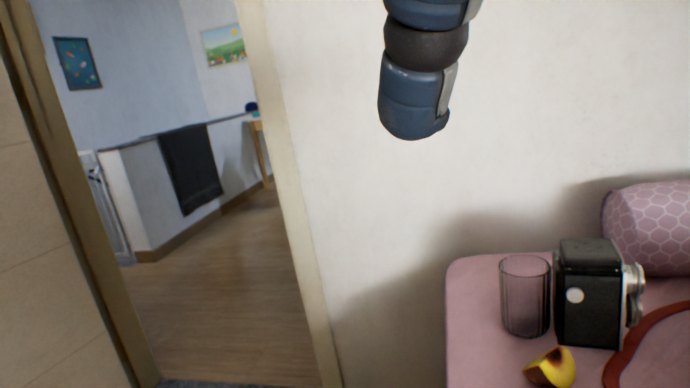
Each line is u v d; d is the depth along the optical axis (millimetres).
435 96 88
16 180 960
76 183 1156
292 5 749
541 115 710
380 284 905
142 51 4093
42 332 1001
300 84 796
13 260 948
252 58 789
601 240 490
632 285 455
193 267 2383
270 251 2427
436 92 87
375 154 807
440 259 850
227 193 3487
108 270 1239
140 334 1339
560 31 659
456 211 806
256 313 1755
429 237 839
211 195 3219
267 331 1606
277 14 761
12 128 955
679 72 636
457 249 833
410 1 70
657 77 646
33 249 991
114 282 1257
